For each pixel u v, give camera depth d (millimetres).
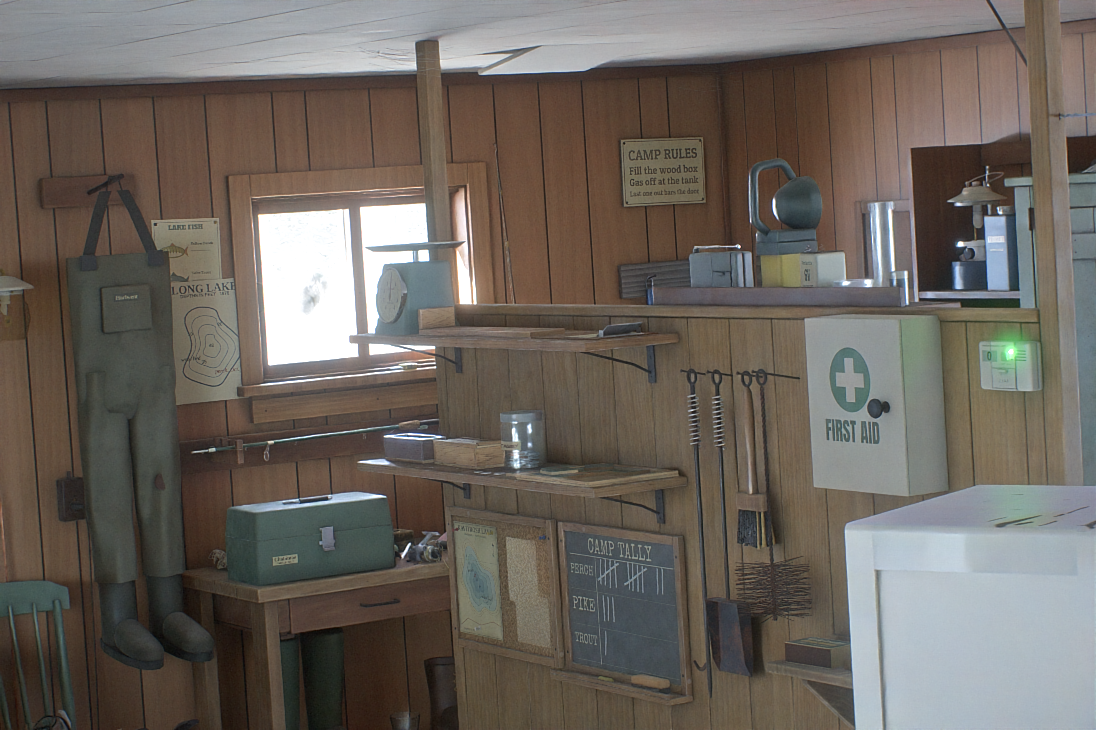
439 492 7856
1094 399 6465
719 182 8355
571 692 5766
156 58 6126
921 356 4628
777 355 5048
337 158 7658
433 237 6093
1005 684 3784
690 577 5352
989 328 4544
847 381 4730
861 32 6945
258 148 7528
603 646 5623
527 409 5818
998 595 3778
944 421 4658
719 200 8357
